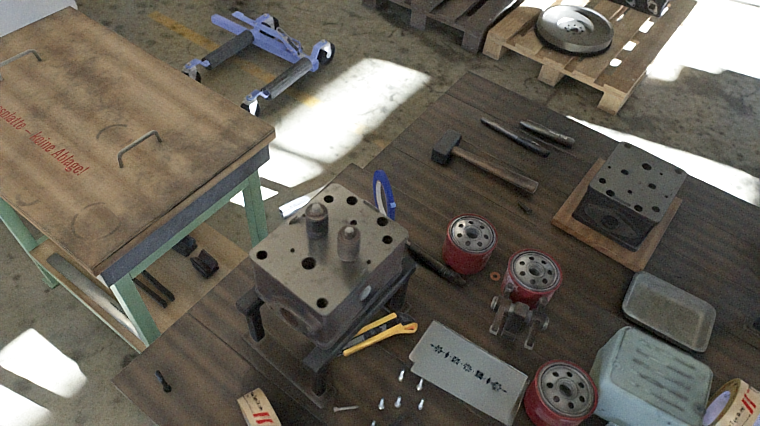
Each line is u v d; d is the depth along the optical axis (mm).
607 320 1057
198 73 2671
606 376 878
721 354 1093
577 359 1001
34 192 1154
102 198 1155
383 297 893
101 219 1120
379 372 962
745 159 2653
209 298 1033
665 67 3098
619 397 871
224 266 1832
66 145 1245
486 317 1044
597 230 1243
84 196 1155
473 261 1053
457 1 3134
